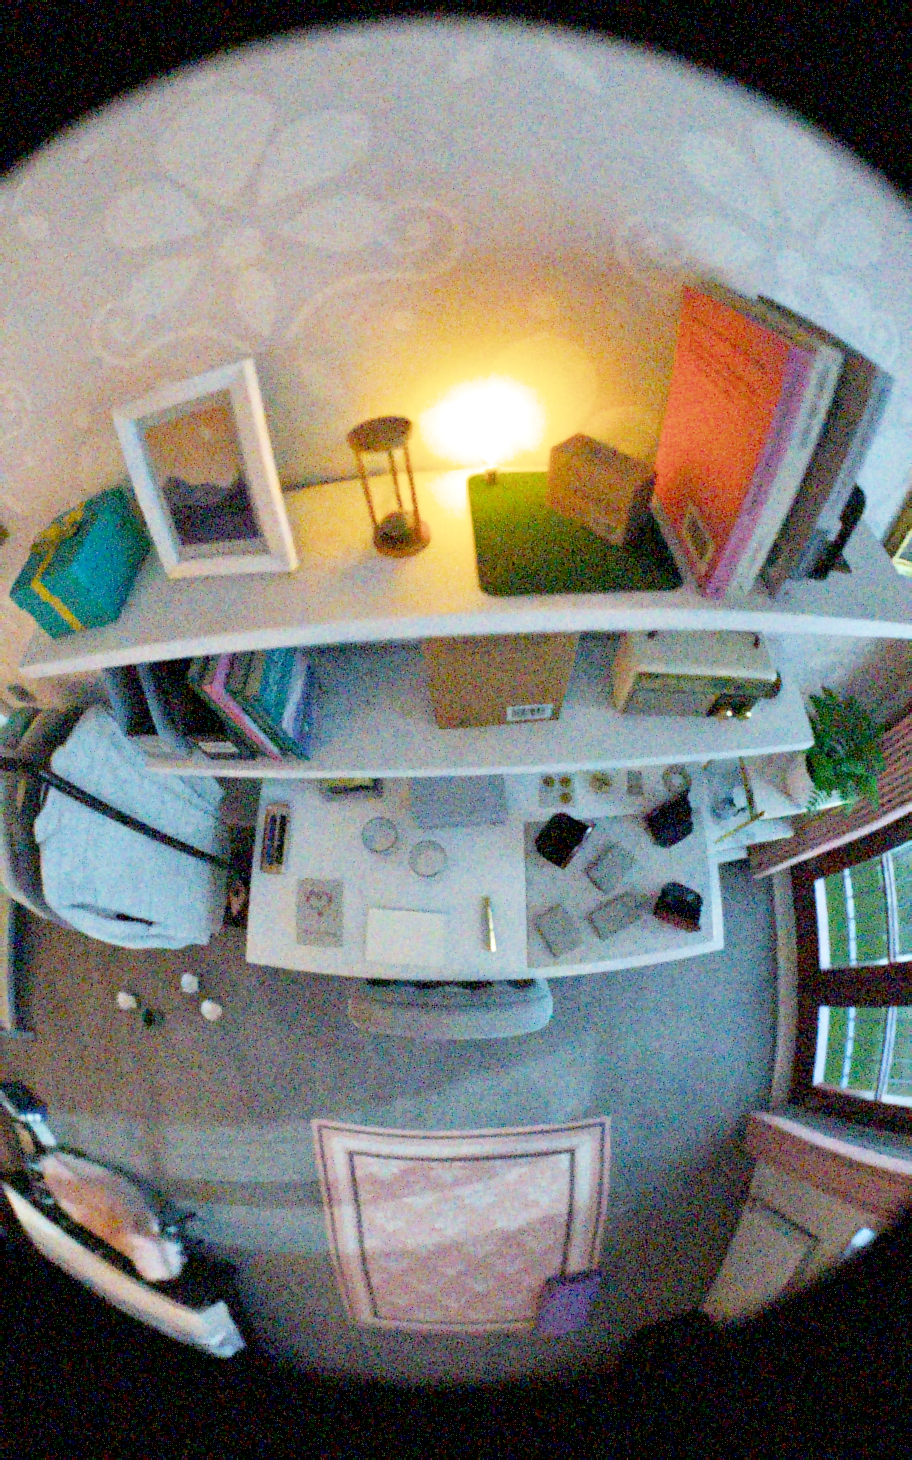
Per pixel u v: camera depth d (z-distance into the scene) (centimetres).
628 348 33.4
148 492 36.4
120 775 85.9
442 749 69.6
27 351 23.4
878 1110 45.5
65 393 31.0
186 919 100.4
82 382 30.7
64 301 20.3
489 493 45.1
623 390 37.9
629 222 20.5
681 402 32.8
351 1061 142.3
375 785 117.6
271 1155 116.6
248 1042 146.2
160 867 95.4
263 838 113.8
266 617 40.2
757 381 20.4
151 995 155.2
